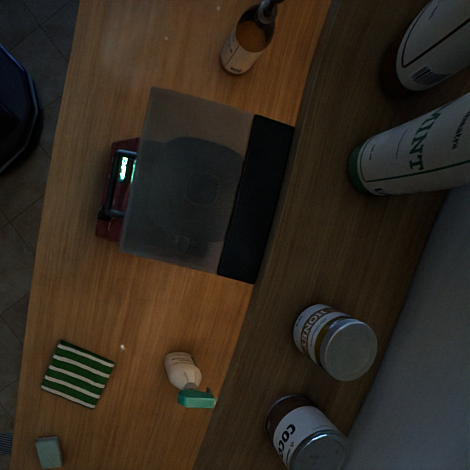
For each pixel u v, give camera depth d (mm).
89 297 956
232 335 971
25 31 1351
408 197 391
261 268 465
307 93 363
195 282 923
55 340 1007
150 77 730
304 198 408
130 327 981
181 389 858
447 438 349
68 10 1308
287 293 459
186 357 958
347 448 422
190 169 473
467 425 327
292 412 479
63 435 1125
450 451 342
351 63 339
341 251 429
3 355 1999
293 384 509
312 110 364
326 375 500
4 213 1704
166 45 696
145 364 1019
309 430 432
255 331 483
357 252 427
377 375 494
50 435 1128
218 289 925
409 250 417
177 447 1119
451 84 342
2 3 1306
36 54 1393
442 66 292
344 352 383
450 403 353
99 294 951
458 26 270
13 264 1802
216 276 913
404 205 395
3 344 1974
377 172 331
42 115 1511
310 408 473
